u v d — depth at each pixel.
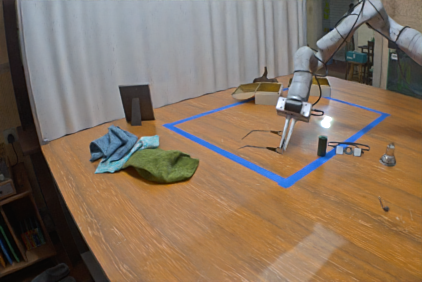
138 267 0.541
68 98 1.169
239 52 1.687
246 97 1.433
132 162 0.863
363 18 0.844
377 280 0.449
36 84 1.059
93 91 1.241
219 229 0.639
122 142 1.011
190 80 1.545
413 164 0.810
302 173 0.828
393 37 0.811
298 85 0.965
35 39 0.996
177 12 1.377
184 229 0.645
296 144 1.003
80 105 1.221
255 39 1.735
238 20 1.618
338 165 0.852
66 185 0.829
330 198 0.707
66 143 1.126
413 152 0.883
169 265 0.546
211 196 0.757
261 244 0.586
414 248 0.498
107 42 1.202
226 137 1.088
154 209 0.717
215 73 1.639
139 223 0.668
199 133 1.136
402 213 0.609
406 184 0.717
